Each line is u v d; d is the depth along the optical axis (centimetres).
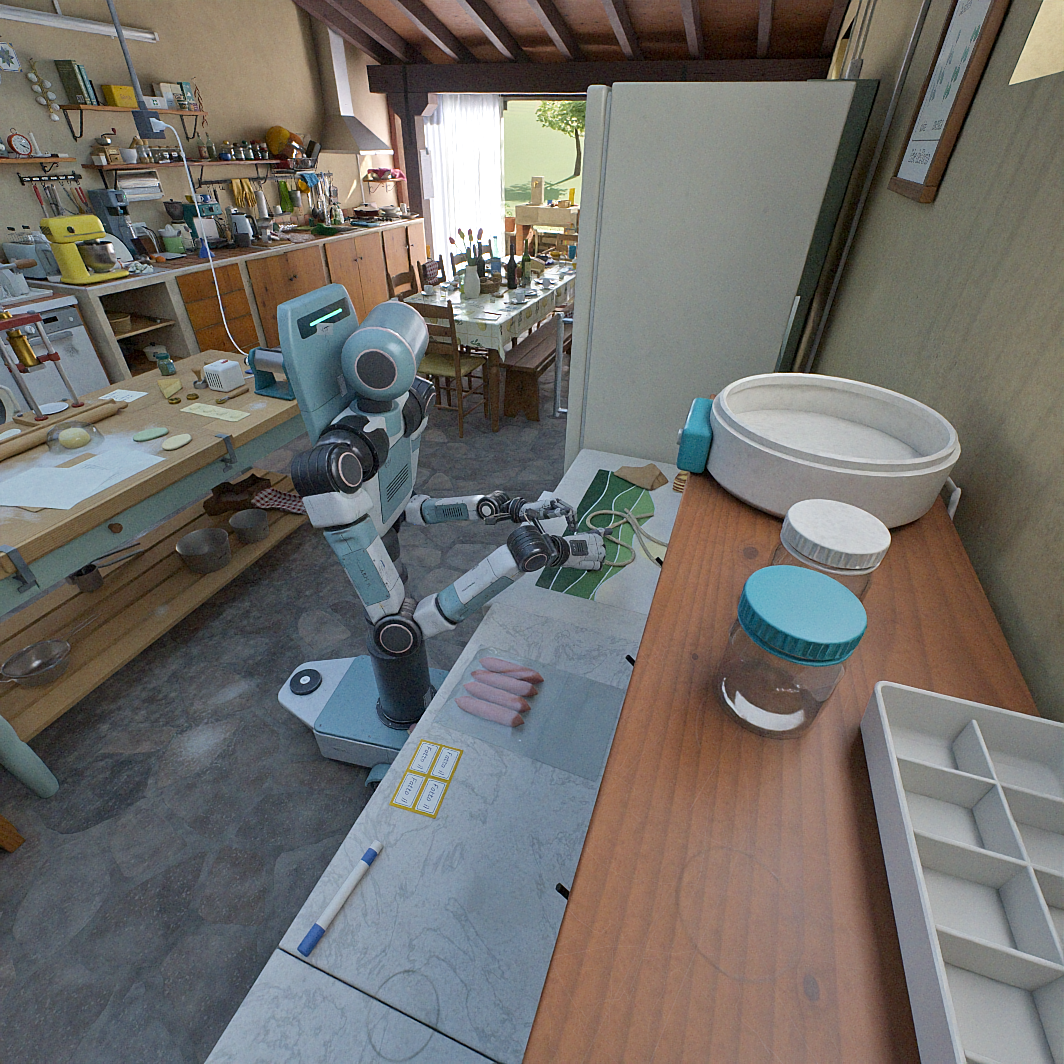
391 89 576.5
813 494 44.5
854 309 122.8
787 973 21.9
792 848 25.7
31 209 344.8
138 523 175.1
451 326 330.4
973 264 62.1
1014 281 51.8
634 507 153.9
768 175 129.8
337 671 184.6
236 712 196.1
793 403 60.1
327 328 105.4
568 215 813.6
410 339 100.5
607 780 28.3
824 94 118.8
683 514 48.6
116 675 208.2
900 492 43.3
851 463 42.6
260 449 216.7
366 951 66.7
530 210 828.0
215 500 266.5
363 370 96.7
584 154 140.5
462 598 107.2
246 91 462.9
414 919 69.6
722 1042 20.1
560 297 432.1
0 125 322.6
